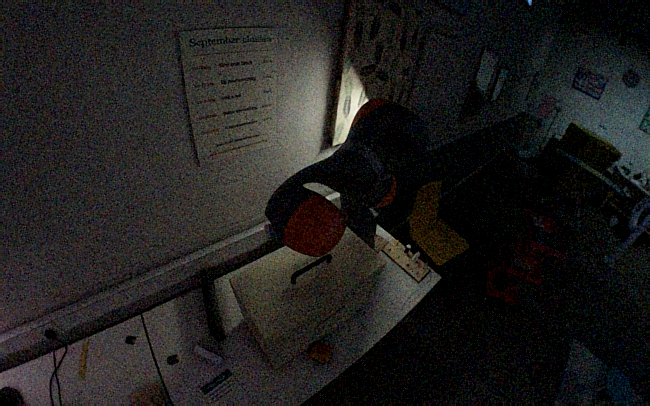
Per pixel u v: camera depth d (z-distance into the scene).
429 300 1.852
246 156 0.863
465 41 1.362
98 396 0.527
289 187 0.471
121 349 0.693
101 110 0.470
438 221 1.951
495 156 4.304
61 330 0.586
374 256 0.833
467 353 1.495
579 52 3.167
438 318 1.725
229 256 1.035
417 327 1.660
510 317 1.729
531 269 1.476
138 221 0.701
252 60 0.671
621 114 2.904
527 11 1.814
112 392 0.559
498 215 2.864
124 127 0.534
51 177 0.442
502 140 4.025
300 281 0.725
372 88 1.032
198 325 0.852
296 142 0.981
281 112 0.853
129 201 0.647
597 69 3.007
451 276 2.059
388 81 1.072
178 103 0.604
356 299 0.853
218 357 0.728
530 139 4.687
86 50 0.371
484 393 1.249
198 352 0.722
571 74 3.477
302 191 0.484
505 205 3.068
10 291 0.423
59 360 0.557
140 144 0.589
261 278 0.715
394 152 0.688
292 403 0.685
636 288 1.905
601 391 1.040
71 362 0.575
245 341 0.839
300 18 0.681
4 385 0.345
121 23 0.394
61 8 0.278
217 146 0.761
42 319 0.533
